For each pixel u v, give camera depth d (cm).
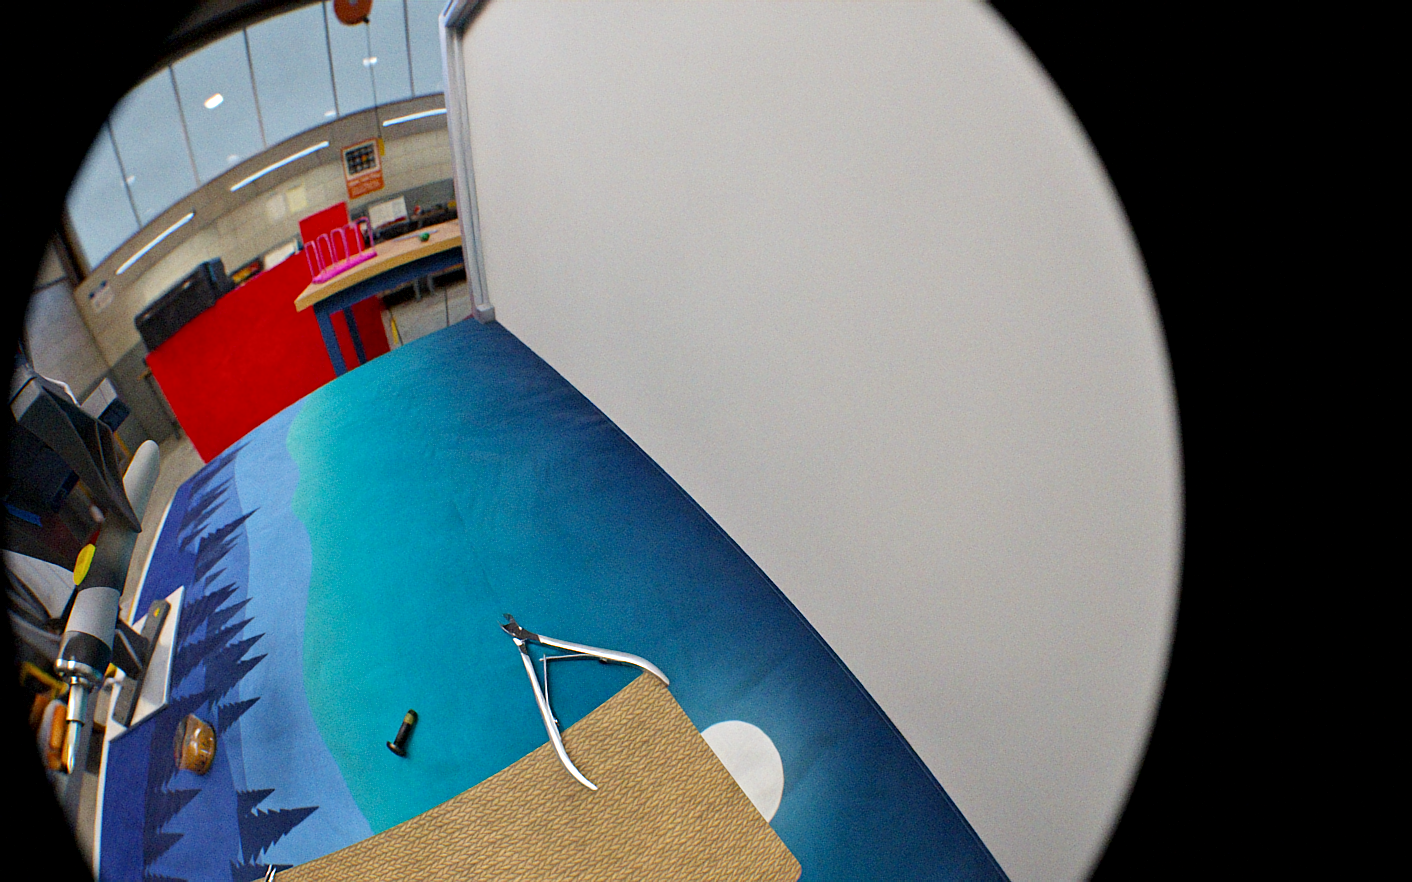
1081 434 6.1
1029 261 6.1
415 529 39.8
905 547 19.5
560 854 20.0
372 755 23.7
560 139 33.0
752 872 17.9
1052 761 7.6
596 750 25.2
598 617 32.9
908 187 10.3
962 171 7.1
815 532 27.4
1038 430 8.5
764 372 26.4
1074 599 7.3
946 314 11.8
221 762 19.1
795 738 24.4
